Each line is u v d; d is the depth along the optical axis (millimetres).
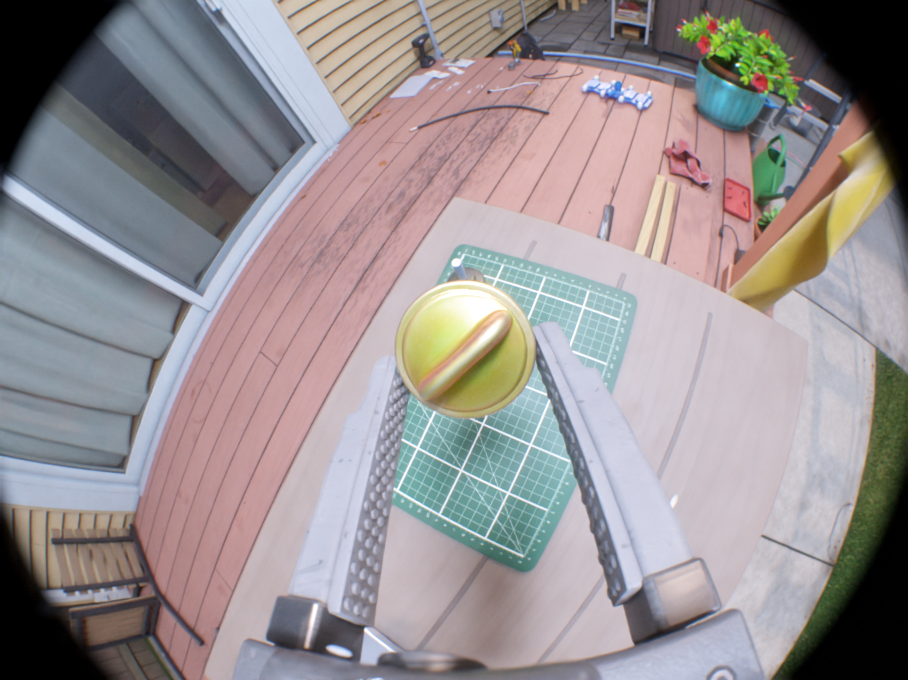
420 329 110
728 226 799
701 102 907
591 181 1001
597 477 59
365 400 105
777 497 770
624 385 272
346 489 73
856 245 859
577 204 984
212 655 267
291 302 1185
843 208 222
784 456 195
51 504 632
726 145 895
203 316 1331
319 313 1121
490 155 1167
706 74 767
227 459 1037
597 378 84
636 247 842
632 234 895
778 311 991
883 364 660
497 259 348
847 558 480
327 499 71
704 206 824
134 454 1125
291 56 1007
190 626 824
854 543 494
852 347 777
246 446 1028
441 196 1152
